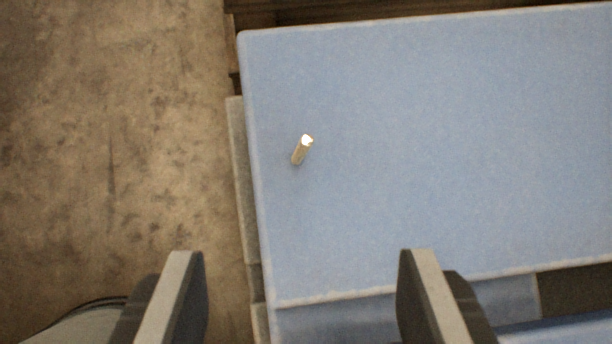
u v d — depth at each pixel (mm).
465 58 228
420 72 225
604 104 232
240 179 354
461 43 229
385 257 215
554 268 223
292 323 230
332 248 213
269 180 214
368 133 220
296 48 221
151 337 87
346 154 218
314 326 231
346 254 213
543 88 230
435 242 218
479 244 219
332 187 216
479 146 224
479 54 229
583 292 369
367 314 233
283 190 214
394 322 234
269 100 218
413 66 225
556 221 224
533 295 242
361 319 233
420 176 220
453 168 222
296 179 215
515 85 229
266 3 353
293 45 221
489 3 525
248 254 349
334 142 218
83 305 716
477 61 229
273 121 217
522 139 227
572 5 237
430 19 229
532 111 228
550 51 233
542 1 531
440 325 89
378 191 218
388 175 219
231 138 357
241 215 352
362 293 213
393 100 223
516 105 228
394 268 215
